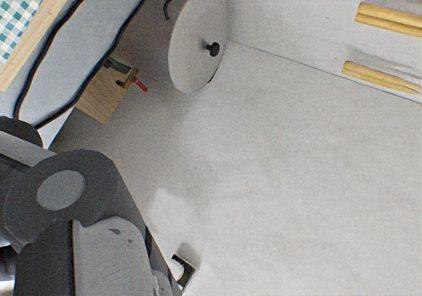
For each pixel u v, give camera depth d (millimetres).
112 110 1103
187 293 905
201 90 1086
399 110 887
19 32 366
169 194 1008
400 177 838
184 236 955
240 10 916
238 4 893
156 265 66
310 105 963
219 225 935
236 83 1056
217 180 977
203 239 937
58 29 412
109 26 488
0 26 345
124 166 1086
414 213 805
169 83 793
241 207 932
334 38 814
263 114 997
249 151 975
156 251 66
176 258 901
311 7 752
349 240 828
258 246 888
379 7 587
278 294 839
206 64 827
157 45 707
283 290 838
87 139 1163
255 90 1028
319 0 718
